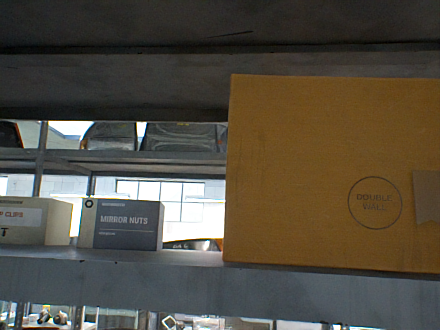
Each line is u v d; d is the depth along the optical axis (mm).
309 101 479
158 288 346
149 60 712
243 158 470
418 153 461
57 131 6823
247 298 336
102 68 794
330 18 583
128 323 7422
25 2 584
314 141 469
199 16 594
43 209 790
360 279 328
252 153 471
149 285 348
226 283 340
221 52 674
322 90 482
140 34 655
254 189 464
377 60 671
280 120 477
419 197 448
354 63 685
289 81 486
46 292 358
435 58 655
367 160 462
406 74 753
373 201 453
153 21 614
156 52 688
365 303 324
